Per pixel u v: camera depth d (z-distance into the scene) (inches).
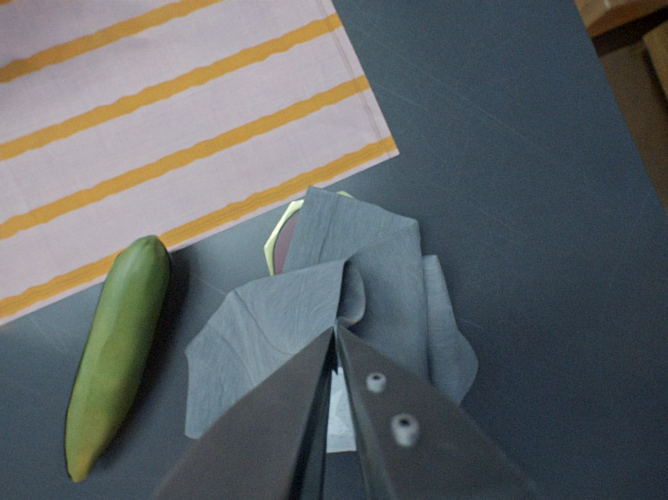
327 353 3.25
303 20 7.60
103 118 7.28
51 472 7.16
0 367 7.11
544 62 8.01
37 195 7.17
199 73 7.43
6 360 7.12
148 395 7.31
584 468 7.96
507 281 7.89
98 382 5.96
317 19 7.62
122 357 6.06
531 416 7.88
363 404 2.09
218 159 7.43
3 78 7.16
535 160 7.97
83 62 7.27
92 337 5.91
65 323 7.21
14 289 7.12
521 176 7.94
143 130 7.33
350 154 7.64
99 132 7.27
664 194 41.60
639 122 41.49
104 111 7.28
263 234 7.51
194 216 7.38
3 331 7.13
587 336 8.00
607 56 41.31
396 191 7.73
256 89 7.51
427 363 7.29
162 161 7.35
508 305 7.88
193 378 7.26
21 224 7.13
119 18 7.33
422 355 6.72
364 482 2.49
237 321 6.89
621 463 8.02
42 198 7.18
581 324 7.99
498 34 7.94
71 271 7.20
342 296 5.57
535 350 7.91
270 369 5.83
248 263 7.48
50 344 7.19
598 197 8.06
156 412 7.31
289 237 7.25
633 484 8.03
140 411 7.29
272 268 7.19
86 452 6.28
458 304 7.80
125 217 7.29
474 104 7.88
